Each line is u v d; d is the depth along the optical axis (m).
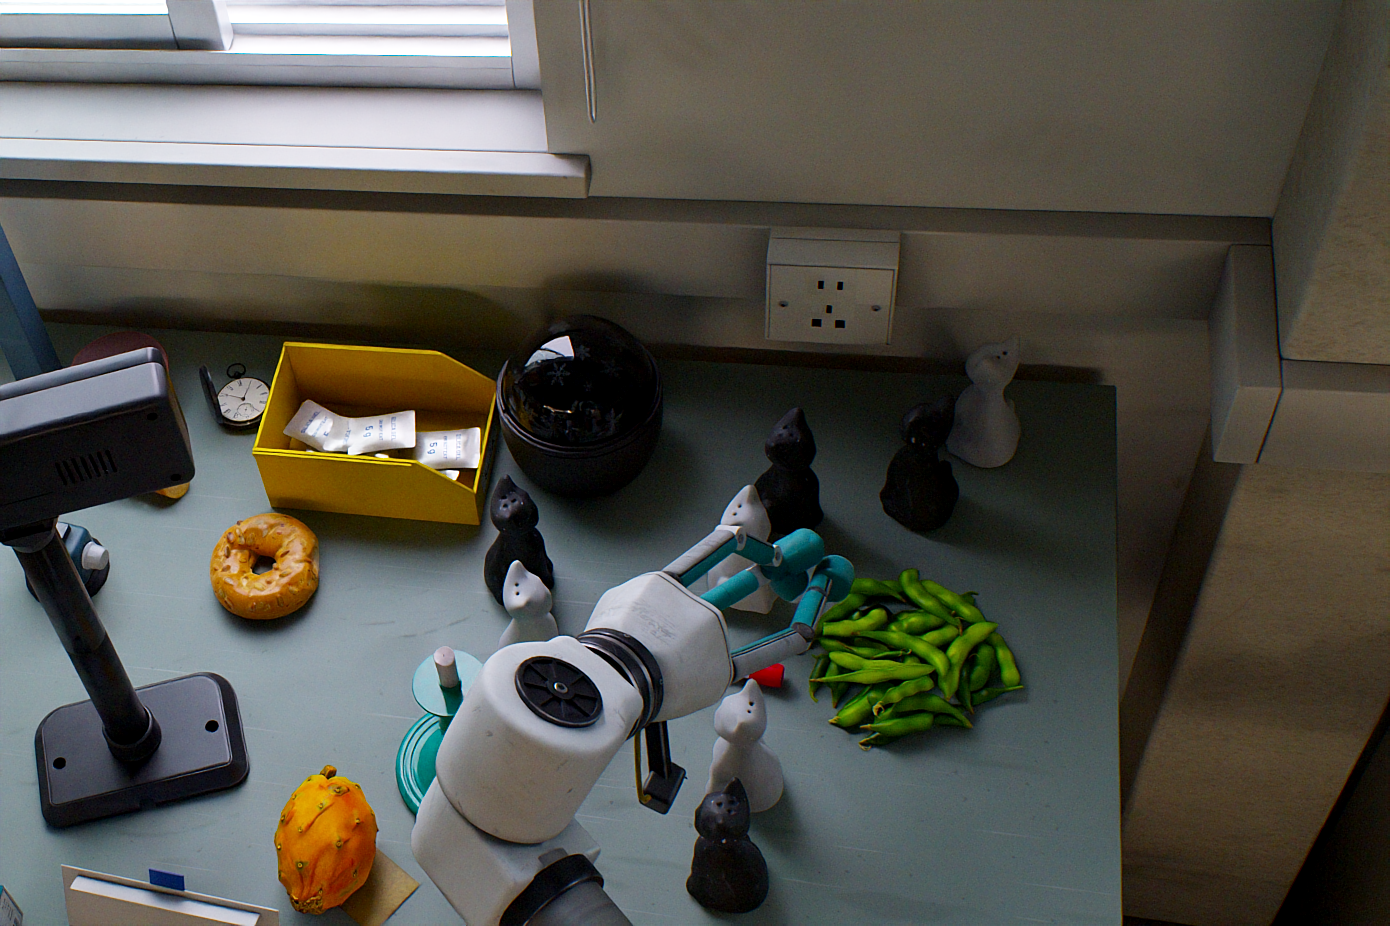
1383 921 1.629
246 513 1.522
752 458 1.452
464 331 1.593
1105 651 1.301
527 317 1.558
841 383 1.475
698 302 1.493
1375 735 1.732
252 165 1.462
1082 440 1.401
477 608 1.425
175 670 1.449
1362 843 1.709
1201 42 1.191
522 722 0.959
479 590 1.434
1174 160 1.269
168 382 1.116
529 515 1.345
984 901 1.219
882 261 1.330
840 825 1.268
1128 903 1.844
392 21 1.494
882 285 1.341
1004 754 1.273
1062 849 1.228
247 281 1.611
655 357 1.559
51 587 1.218
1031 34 1.217
